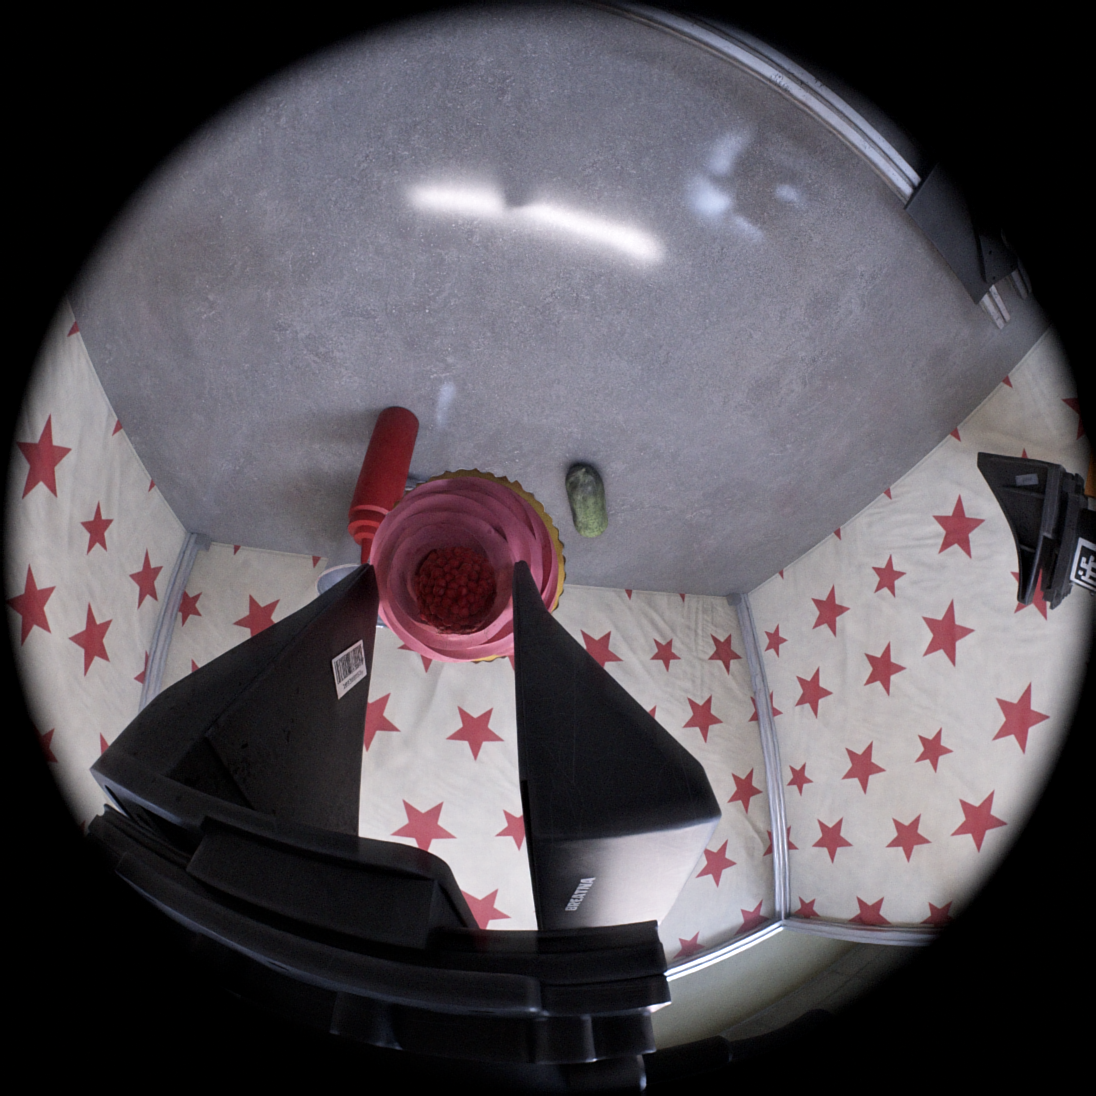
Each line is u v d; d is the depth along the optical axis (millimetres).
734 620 1001
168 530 568
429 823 574
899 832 434
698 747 790
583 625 866
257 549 715
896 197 197
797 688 799
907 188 168
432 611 83
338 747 77
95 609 350
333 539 705
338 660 82
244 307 301
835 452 546
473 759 659
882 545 635
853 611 688
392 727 644
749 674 928
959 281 249
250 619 643
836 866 532
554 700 54
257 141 157
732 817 718
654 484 616
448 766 639
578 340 398
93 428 310
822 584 781
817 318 351
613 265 322
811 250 281
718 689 880
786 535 767
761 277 319
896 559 599
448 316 362
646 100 179
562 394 462
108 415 339
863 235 249
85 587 327
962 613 443
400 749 628
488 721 704
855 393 439
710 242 293
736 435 523
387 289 326
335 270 296
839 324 352
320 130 171
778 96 150
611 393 463
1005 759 289
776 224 265
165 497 540
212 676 52
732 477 604
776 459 565
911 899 333
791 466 579
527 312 366
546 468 576
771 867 665
